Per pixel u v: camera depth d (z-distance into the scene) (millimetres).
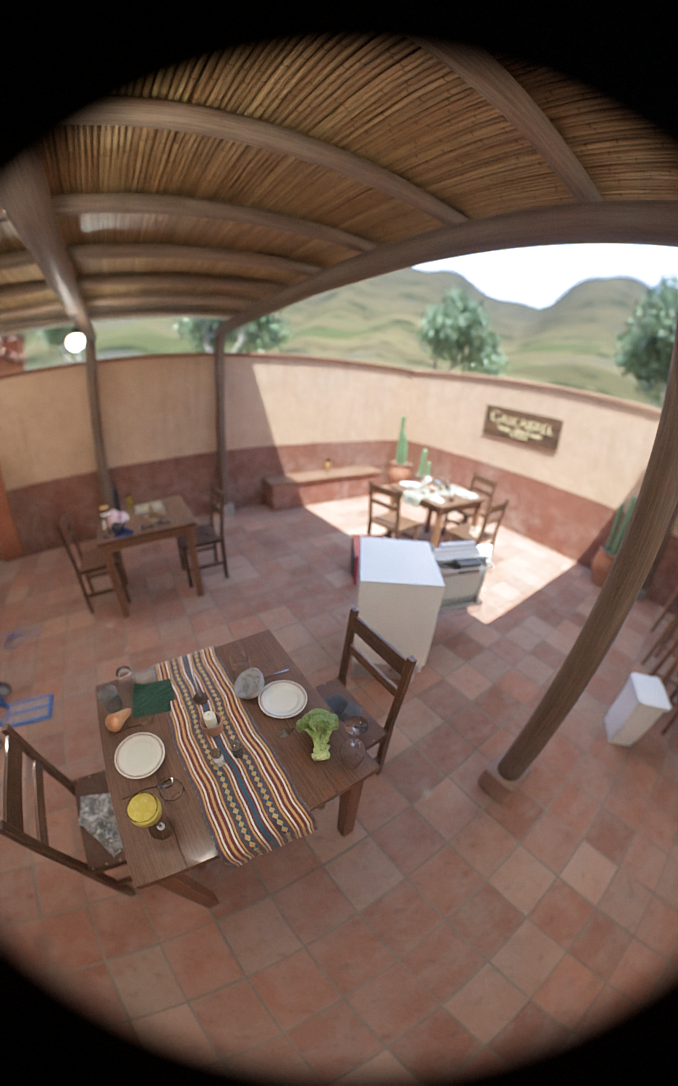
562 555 4474
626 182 485
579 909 935
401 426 5883
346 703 1566
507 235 852
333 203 1042
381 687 2271
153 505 2944
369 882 1163
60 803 1174
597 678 2360
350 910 1040
